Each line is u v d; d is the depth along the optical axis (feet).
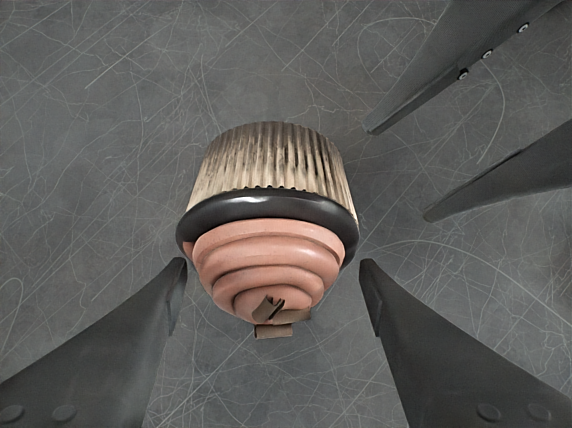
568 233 0.893
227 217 0.484
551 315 0.855
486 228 0.885
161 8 0.946
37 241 0.828
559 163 0.414
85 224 0.840
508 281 0.864
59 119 0.881
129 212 0.850
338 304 0.836
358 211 0.877
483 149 0.921
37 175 0.854
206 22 0.945
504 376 0.367
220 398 0.789
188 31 0.938
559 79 0.966
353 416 0.796
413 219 0.880
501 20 0.435
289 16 0.960
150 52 0.923
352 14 0.970
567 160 0.411
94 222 0.842
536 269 0.873
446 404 0.339
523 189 0.428
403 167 0.902
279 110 0.912
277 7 0.963
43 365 0.369
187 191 0.865
